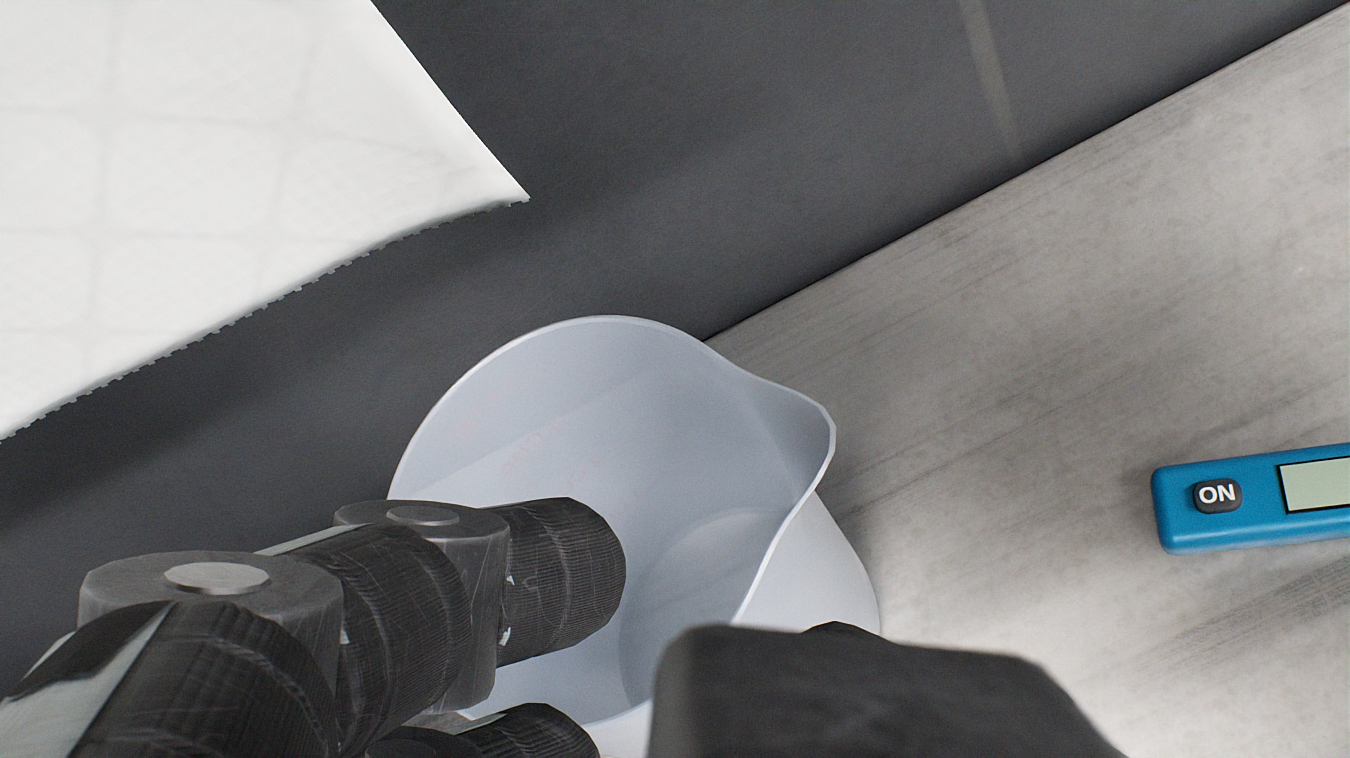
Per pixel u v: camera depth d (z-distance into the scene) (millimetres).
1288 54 478
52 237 190
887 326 492
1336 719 389
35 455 446
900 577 453
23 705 94
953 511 455
